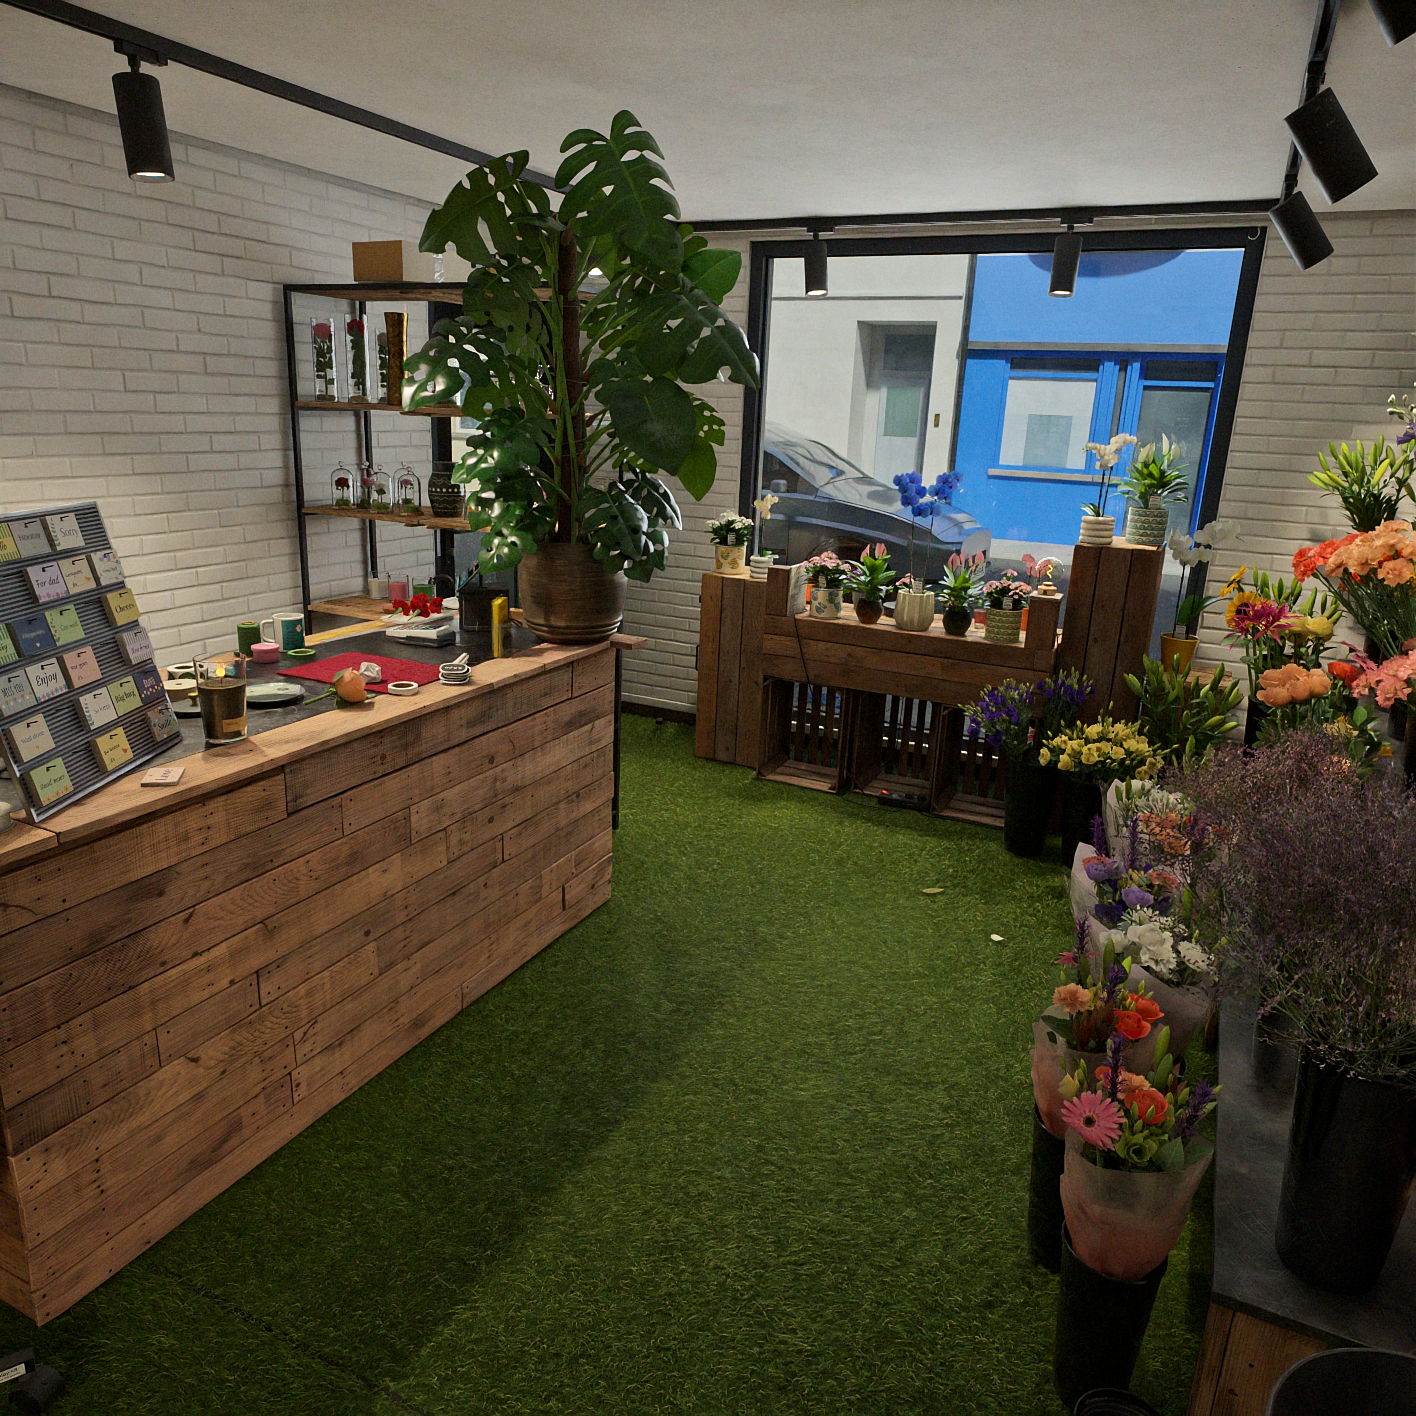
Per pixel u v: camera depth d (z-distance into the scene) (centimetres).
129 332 325.6
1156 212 379.7
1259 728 351.8
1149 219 404.3
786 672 452.7
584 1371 182.5
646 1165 232.2
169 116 310.5
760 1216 218.8
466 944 281.1
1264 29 207.1
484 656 293.7
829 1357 186.4
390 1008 256.9
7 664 173.0
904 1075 266.3
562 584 300.6
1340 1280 156.6
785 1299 198.9
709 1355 185.6
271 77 265.6
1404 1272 162.3
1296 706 224.8
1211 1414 163.7
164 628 353.1
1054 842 413.9
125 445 330.0
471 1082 257.0
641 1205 220.6
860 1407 178.0
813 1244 211.2
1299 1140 157.4
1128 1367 172.3
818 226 433.8
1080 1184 178.0
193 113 305.9
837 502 789.0
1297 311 390.4
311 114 301.6
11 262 291.8
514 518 295.2
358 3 213.0
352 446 415.5
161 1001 195.8
